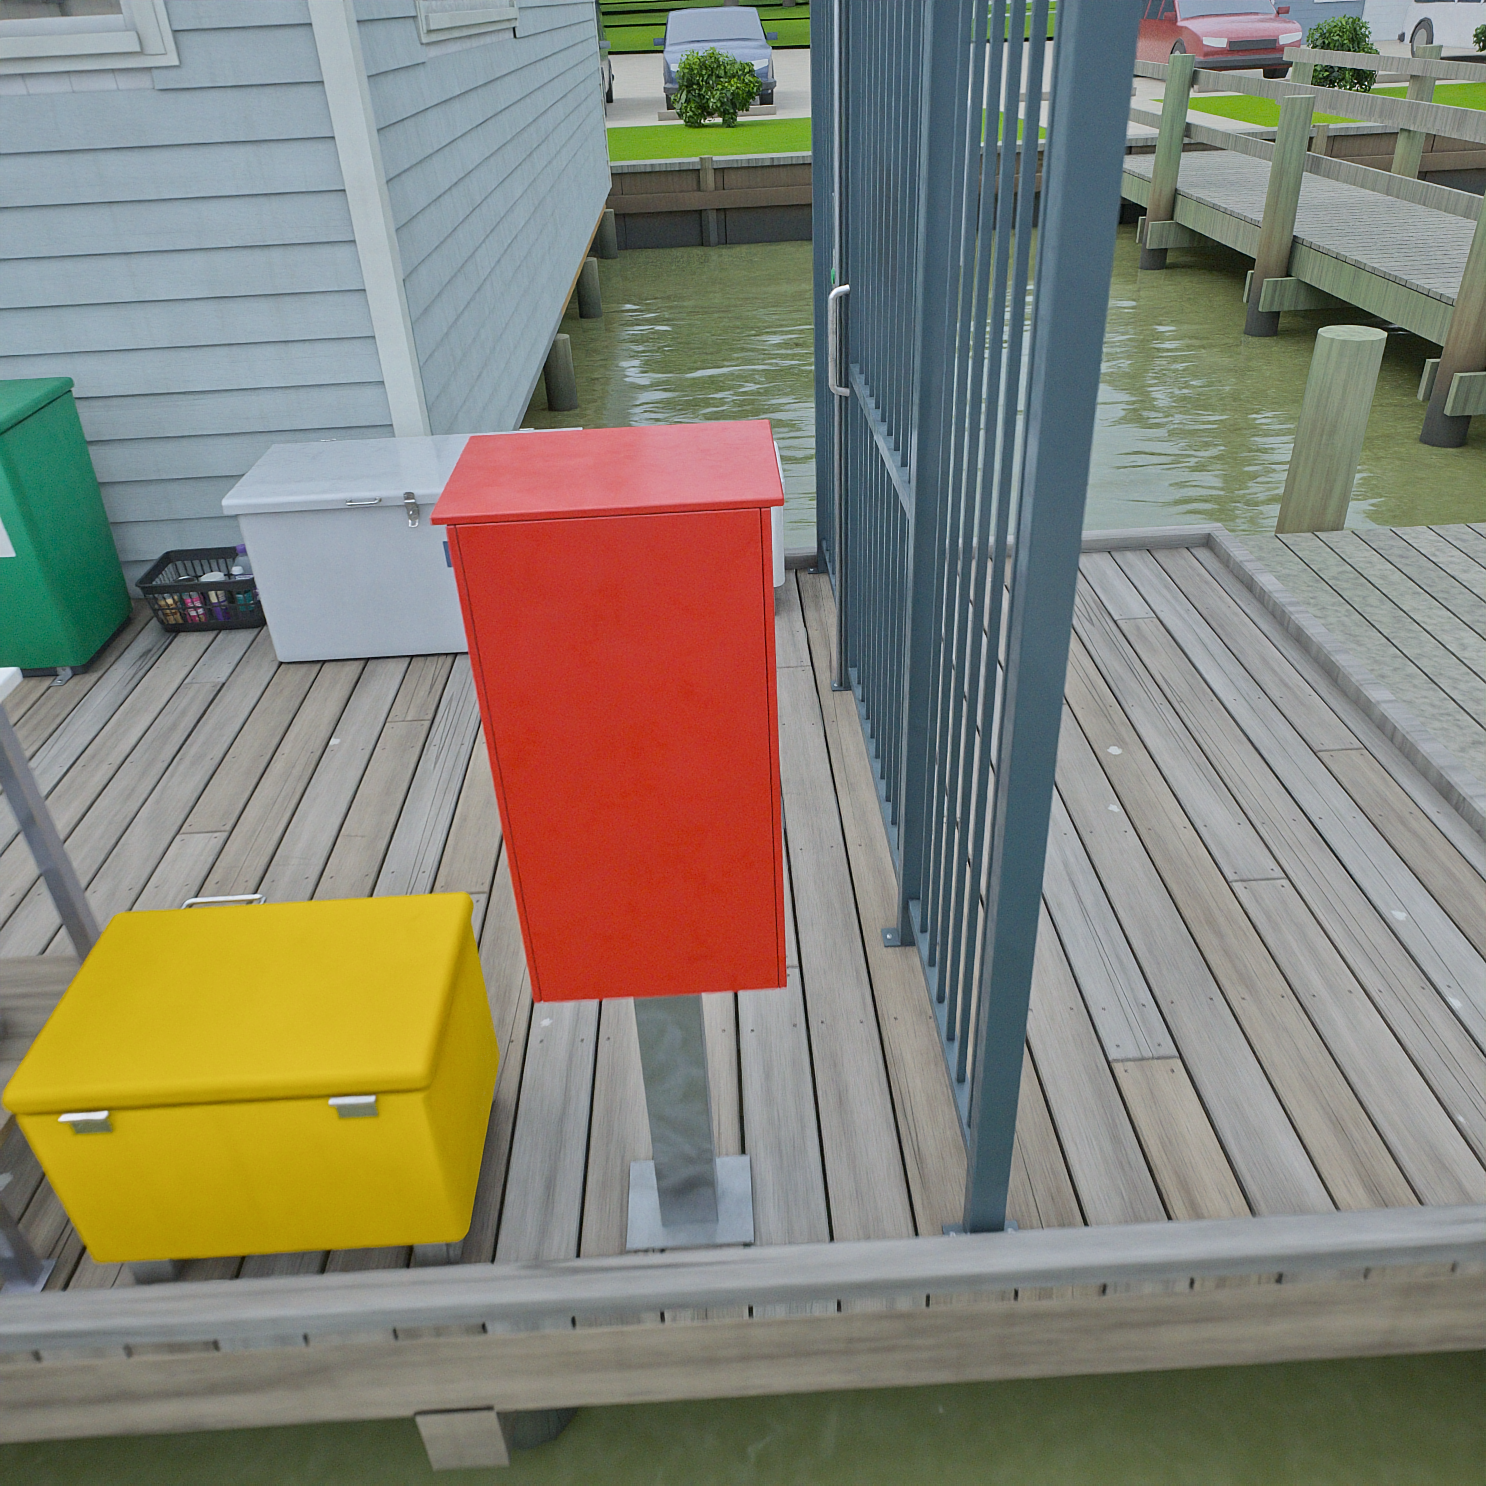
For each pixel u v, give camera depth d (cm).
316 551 376.0
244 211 380.9
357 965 196.3
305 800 328.2
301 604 385.3
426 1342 198.3
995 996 172.0
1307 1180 212.1
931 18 173.8
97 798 335.4
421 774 337.0
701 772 150.3
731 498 131.8
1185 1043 240.4
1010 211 149.0
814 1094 257.4
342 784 334.2
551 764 148.8
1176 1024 244.8
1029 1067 236.8
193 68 359.3
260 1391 203.8
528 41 756.9
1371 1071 232.3
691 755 148.9
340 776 337.7
